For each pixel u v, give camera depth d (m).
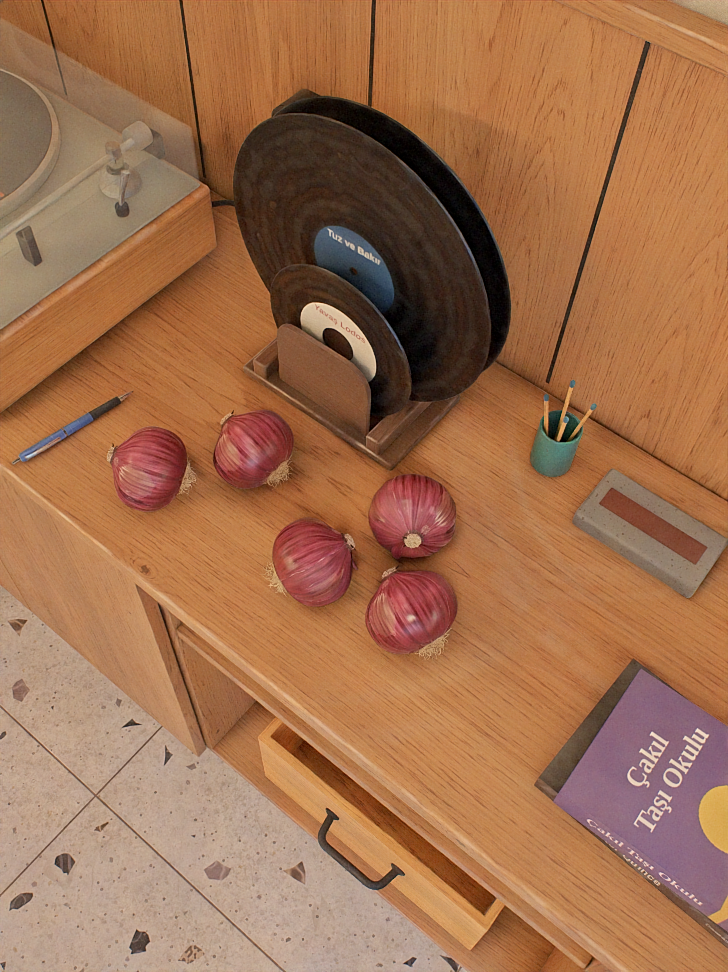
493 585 0.897
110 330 1.056
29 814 1.526
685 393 0.902
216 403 1.005
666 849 0.723
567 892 0.752
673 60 0.694
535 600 0.890
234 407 1.003
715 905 0.702
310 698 0.832
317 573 0.822
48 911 1.449
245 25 0.958
